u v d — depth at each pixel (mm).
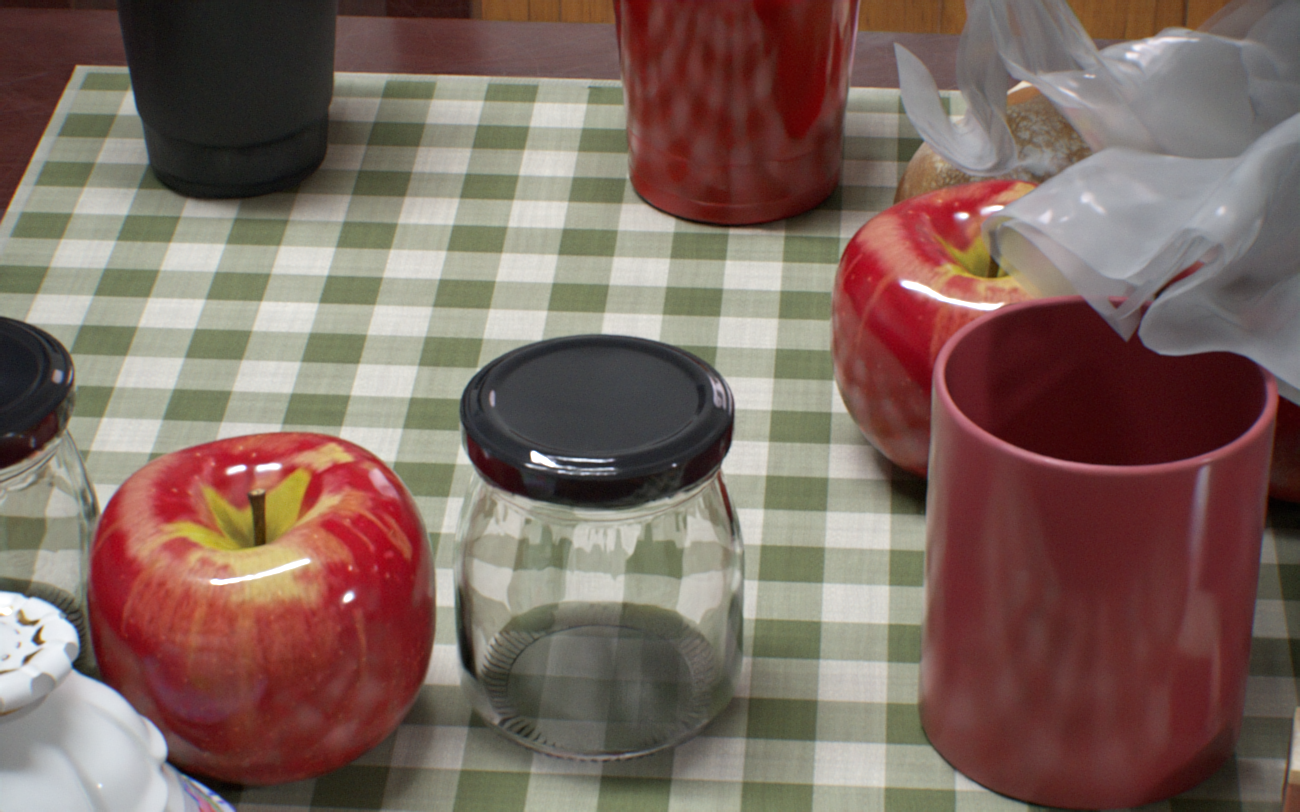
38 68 1182
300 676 801
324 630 800
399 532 819
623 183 1106
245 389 999
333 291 1047
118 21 1214
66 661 723
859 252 933
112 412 988
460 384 1001
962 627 823
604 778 843
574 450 806
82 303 1041
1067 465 782
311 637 799
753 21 1037
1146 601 799
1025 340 849
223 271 1058
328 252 1068
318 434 845
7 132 1142
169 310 1037
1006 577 805
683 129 1064
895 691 874
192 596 801
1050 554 795
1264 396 814
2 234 1078
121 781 731
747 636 894
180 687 804
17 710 727
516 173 1112
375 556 810
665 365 839
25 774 720
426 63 1185
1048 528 792
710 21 1038
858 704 869
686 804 835
